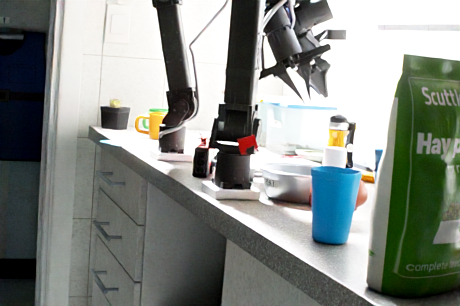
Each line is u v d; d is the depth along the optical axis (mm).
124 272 2049
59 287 2414
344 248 1056
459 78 899
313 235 1081
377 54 2038
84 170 2406
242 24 1344
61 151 2360
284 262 1031
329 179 1051
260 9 1342
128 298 1999
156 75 2441
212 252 2006
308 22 1697
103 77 2386
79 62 2340
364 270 949
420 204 830
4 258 3767
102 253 2321
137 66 2417
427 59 853
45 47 3698
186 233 1975
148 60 2426
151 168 1673
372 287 867
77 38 2329
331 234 1063
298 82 2481
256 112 1383
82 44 2336
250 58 1348
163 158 1740
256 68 1362
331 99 2270
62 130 2353
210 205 1312
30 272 3817
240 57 1351
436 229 838
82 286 2453
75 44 2330
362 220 1258
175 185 1504
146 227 1938
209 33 2480
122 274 2069
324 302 921
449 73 886
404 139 826
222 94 2523
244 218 1200
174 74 1740
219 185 1360
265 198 1386
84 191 2414
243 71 1352
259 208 1290
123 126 2319
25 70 3571
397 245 839
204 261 2002
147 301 1965
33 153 3632
